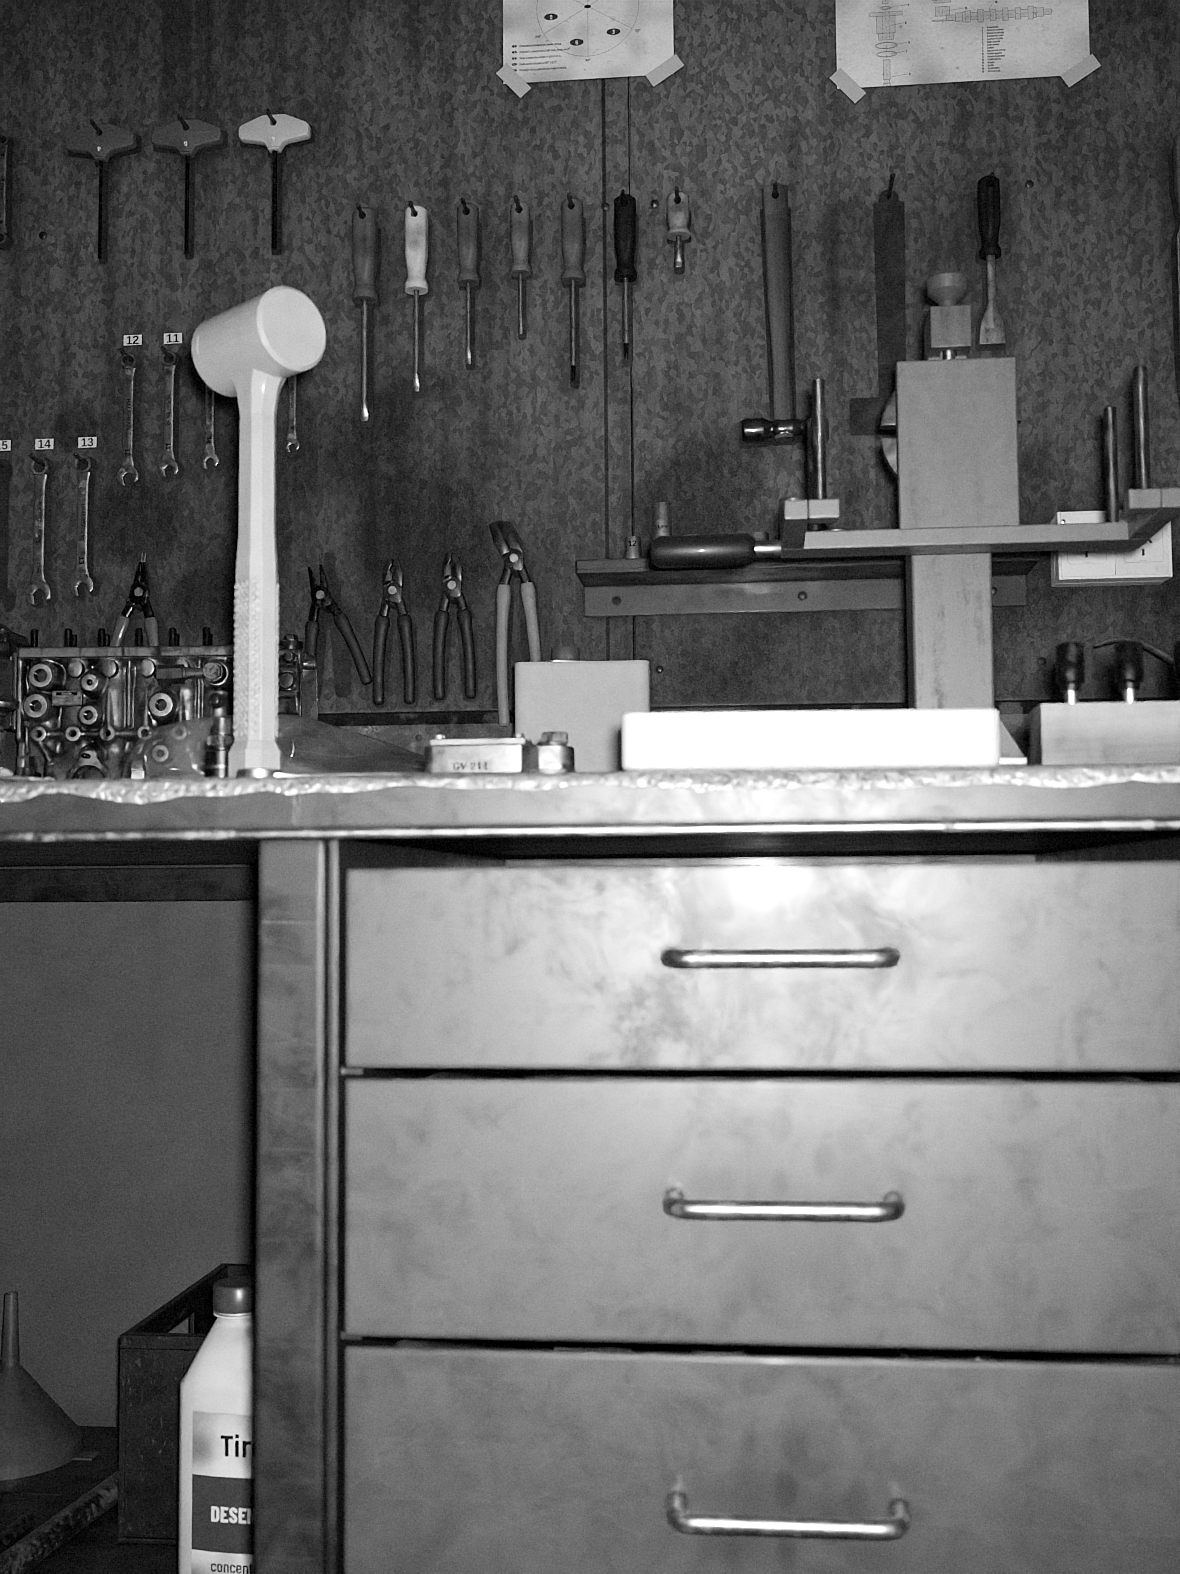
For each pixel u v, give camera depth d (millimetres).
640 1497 864
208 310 1959
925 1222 858
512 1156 883
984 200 1843
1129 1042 853
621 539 1887
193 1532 1320
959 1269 854
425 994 894
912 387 1230
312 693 1861
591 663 1497
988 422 1222
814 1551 853
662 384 1894
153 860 1662
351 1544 878
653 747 874
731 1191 869
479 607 1900
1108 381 1840
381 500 1921
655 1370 867
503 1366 876
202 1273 1916
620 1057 880
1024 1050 858
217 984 1938
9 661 1781
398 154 1947
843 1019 869
